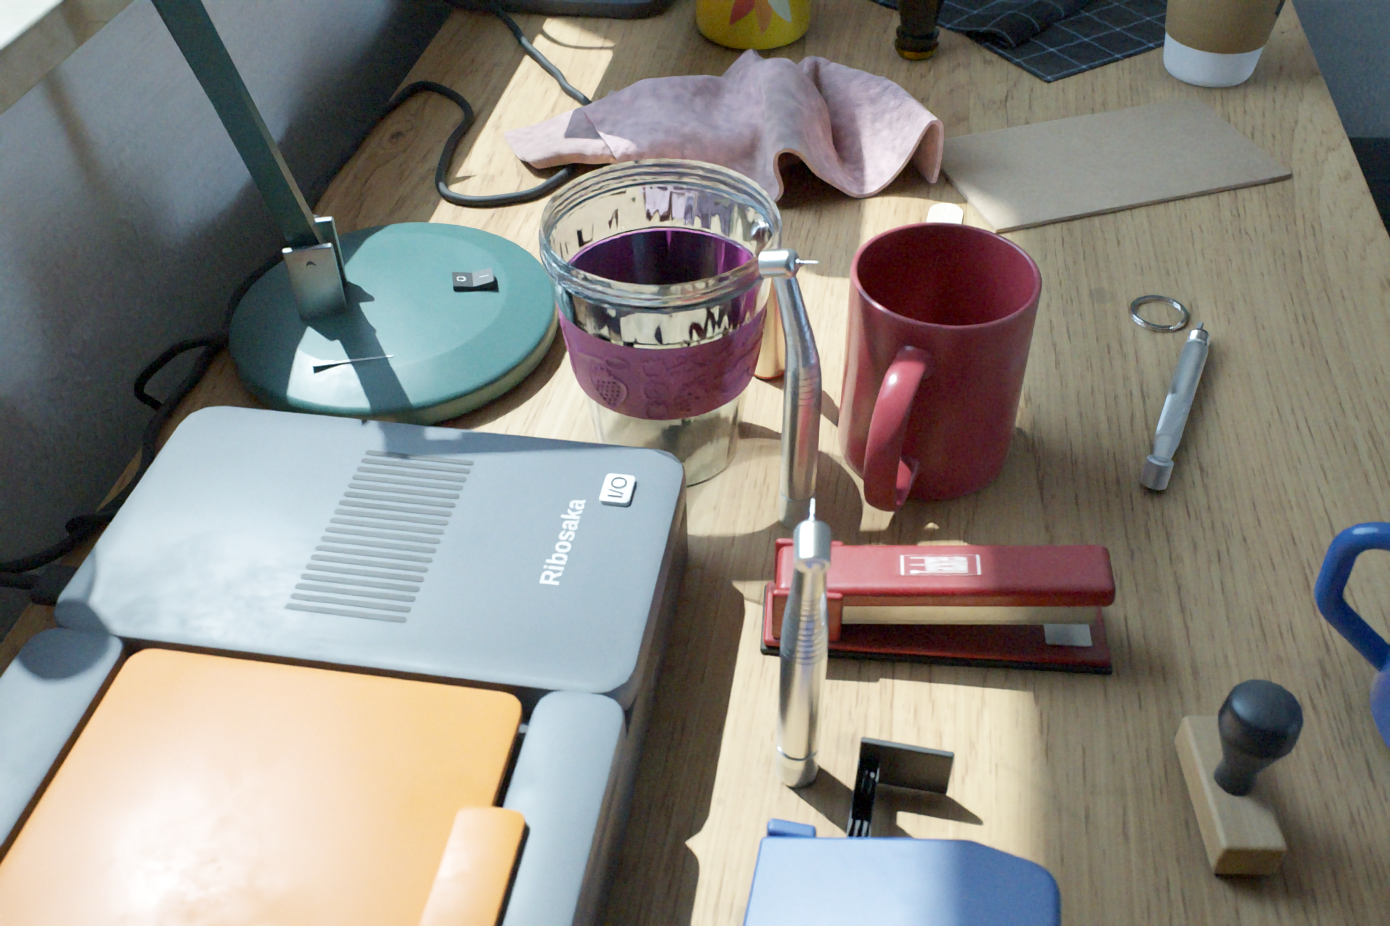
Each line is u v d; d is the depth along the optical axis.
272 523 0.512
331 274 0.649
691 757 0.495
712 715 0.509
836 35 0.959
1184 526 0.582
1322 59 1.840
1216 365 0.666
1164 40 0.942
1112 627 0.539
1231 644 0.532
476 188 0.805
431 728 0.438
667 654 0.532
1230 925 0.442
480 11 0.999
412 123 0.868
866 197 0.791
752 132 0.799
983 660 0.524
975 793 0.482
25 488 0.629
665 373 0.540
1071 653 0.521
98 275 0.670
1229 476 0.605
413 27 1.061
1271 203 0.780
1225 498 0.594
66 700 0.449
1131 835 0.468
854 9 0.992
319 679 0.454
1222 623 0.540
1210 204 0.780
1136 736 0.499
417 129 0.862
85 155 0.649
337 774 0.425
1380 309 0.700
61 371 0.647
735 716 0.509
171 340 0.745
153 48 0.699
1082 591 0.498
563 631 0.469
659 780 0.488
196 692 0.451
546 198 0.796
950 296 0.612
